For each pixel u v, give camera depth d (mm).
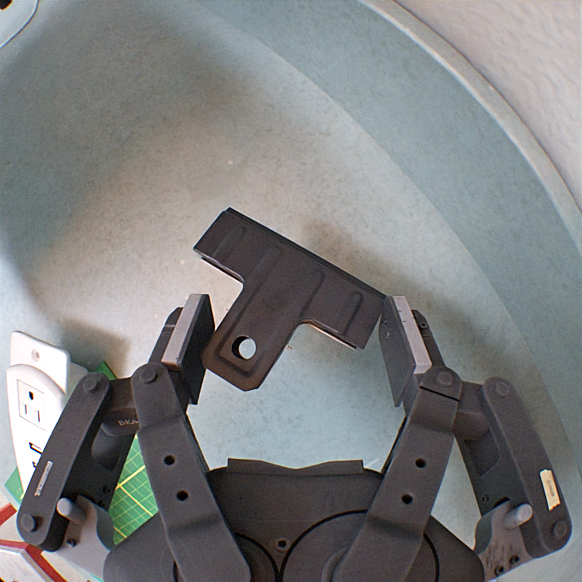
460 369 203
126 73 192
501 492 58
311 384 196
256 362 109
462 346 203
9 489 171
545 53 67
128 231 191
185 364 91
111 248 190
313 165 199
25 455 135
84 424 66
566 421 199
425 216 203
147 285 191
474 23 84
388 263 201
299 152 199
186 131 194
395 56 122
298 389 196
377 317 120
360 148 202
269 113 198
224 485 59
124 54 192
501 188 133
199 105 195
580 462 200
